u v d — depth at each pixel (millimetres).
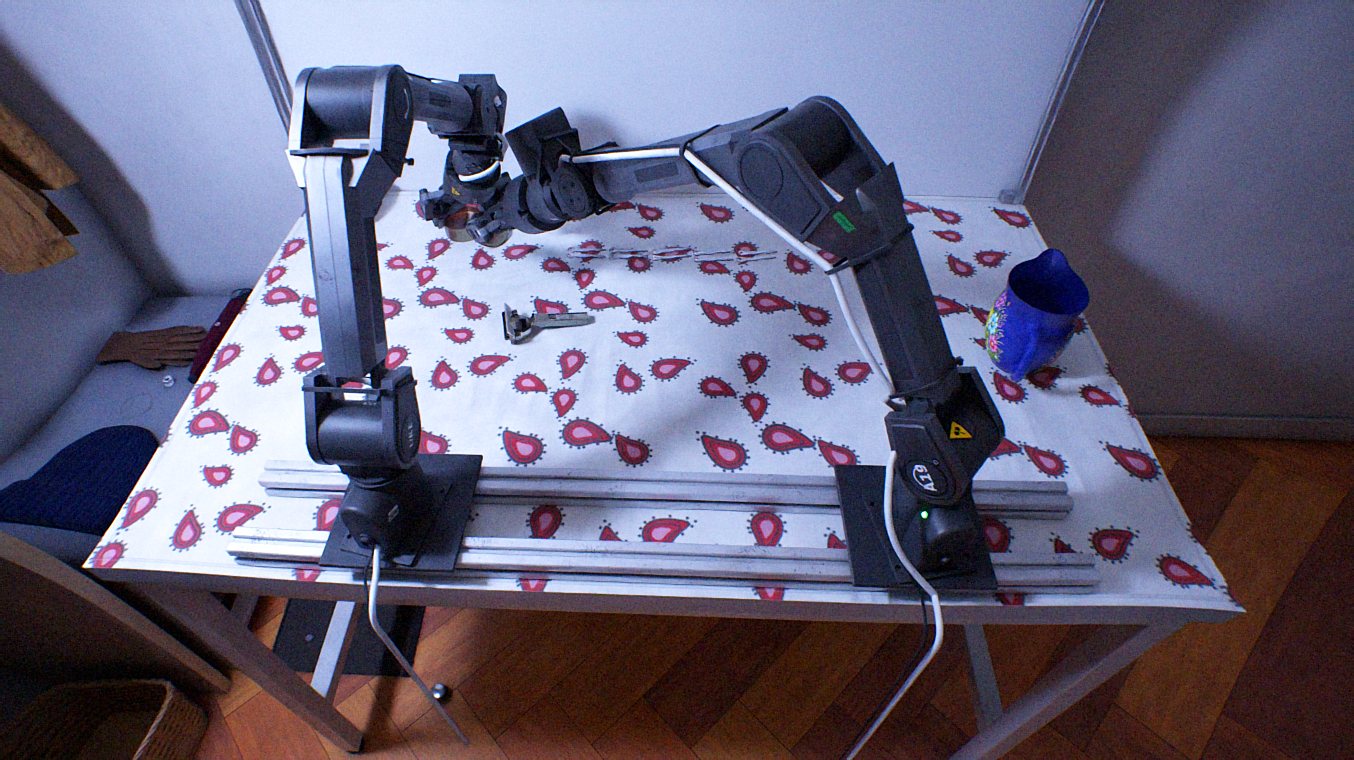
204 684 1331
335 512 757
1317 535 1570
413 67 1018
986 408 589
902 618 723
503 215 871
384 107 546
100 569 717
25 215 1078
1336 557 1537
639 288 998
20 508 1102
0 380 1205
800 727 1319
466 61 1009
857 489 721
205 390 882
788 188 515
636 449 806
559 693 1371
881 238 511
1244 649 1397
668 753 1294
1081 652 846
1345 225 1300
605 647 1430
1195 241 1323
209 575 711
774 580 682
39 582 986
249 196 1337
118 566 714
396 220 1123
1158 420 1710
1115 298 1441
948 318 944
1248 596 1470
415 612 1482
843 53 976
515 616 1478
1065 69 950
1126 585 680
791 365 891
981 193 1131
